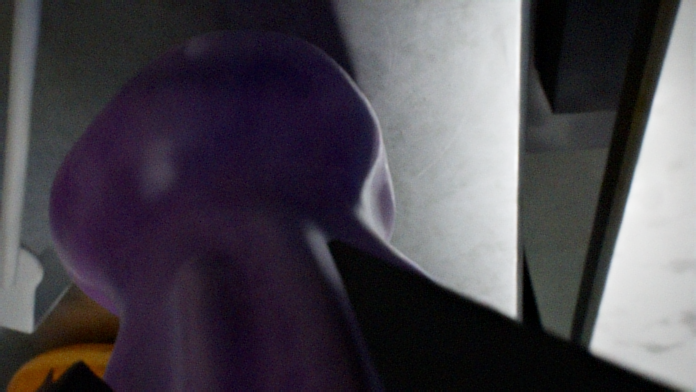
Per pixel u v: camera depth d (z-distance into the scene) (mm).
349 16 158
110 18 167
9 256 170
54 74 182
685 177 269
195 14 163
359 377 71
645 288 322
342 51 165
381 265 63
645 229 293
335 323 76
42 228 234
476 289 229
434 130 180
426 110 175
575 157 1199
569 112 780
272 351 76
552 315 1551
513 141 179
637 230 294
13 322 189
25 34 136
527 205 1301
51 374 264
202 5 161
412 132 181
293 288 81
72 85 184
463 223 205
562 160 1208
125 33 170
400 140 184
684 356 359
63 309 271
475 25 156
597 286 337
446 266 222
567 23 699
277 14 160
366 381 71
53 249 229
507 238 208
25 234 237
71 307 270
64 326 281
